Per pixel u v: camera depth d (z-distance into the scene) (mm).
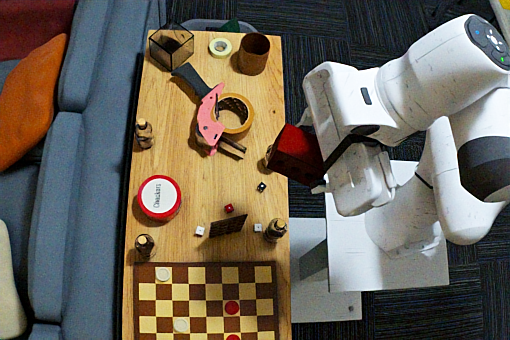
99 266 959
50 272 897
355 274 1001
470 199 679
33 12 1428
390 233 969
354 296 1777
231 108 1012
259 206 937
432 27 2374
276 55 1083
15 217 1293
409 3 2476
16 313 1118
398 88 433
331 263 1004
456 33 369
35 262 895
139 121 861
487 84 374
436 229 985
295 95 2103
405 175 1112
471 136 427
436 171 741
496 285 1883
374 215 1013
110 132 1081
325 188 573
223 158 965
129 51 1175
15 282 1213
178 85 1017
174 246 883
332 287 983
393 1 2457
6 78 1388
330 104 555
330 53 2227
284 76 2134
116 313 942
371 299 1793
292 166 601
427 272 1024
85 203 1007
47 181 965
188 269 858
